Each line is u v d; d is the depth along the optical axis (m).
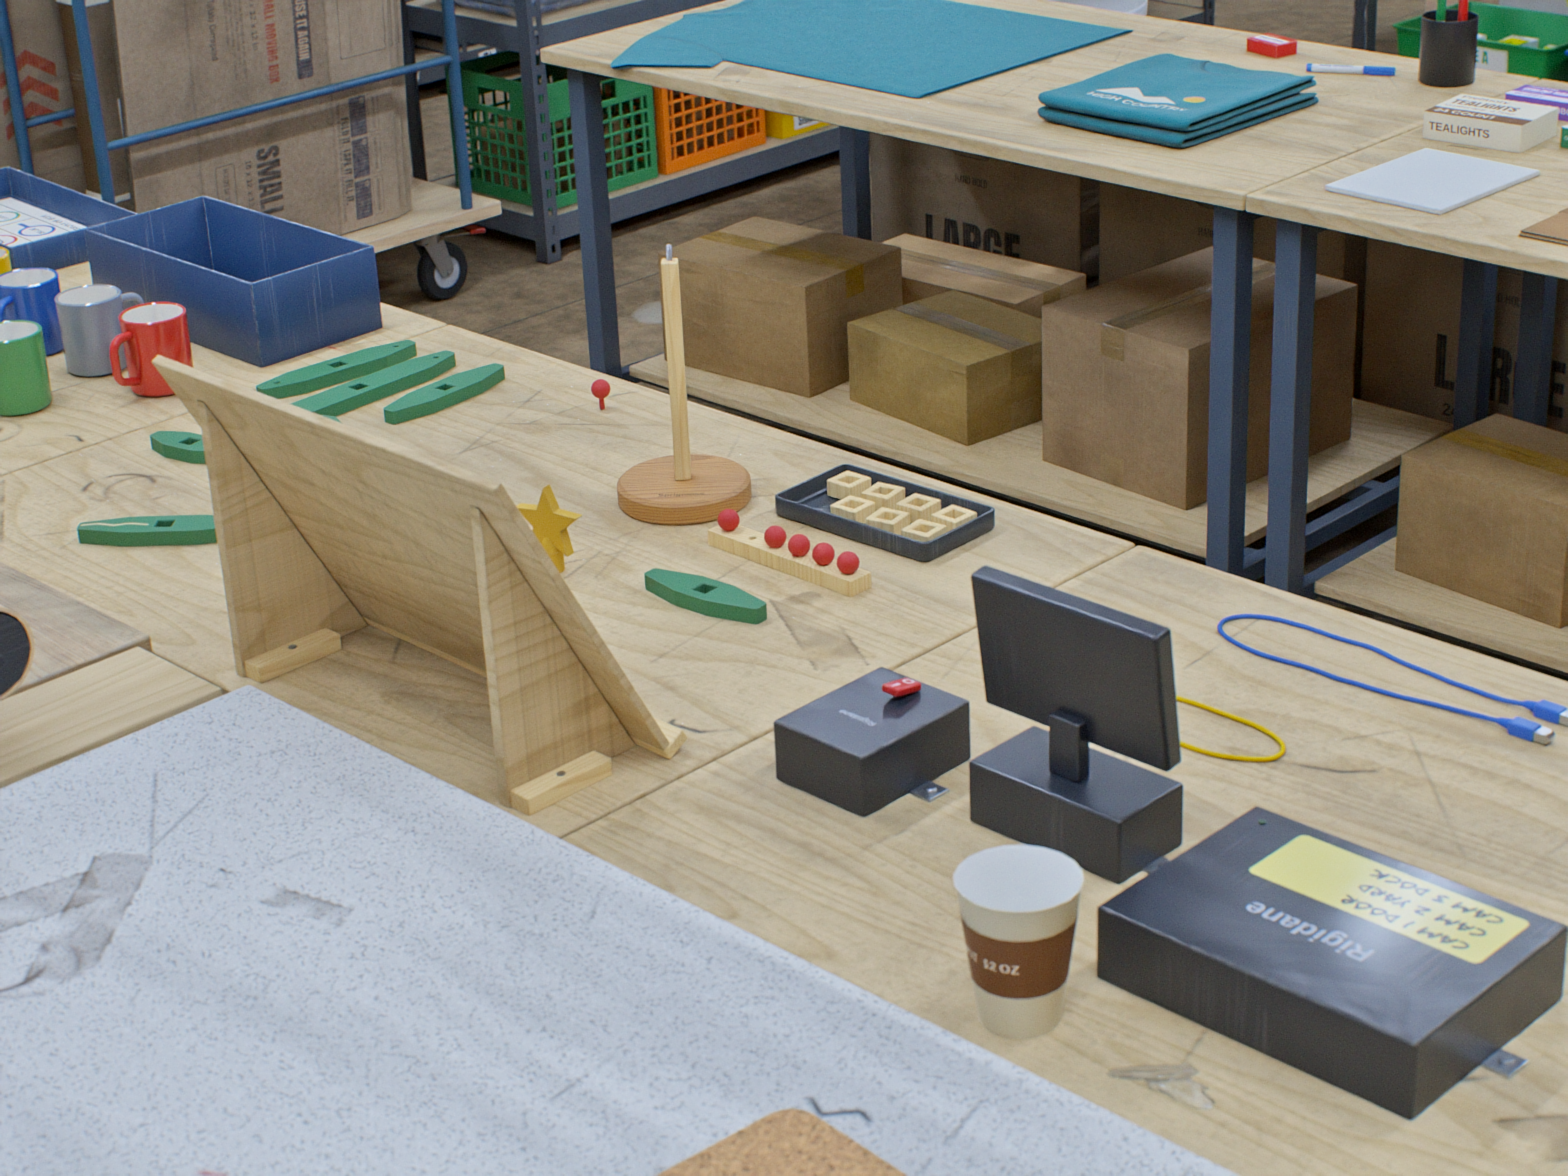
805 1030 1.804
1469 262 4.215
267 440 2.282
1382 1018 1.752
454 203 5.737
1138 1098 1.786
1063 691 2.051
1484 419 3.904
